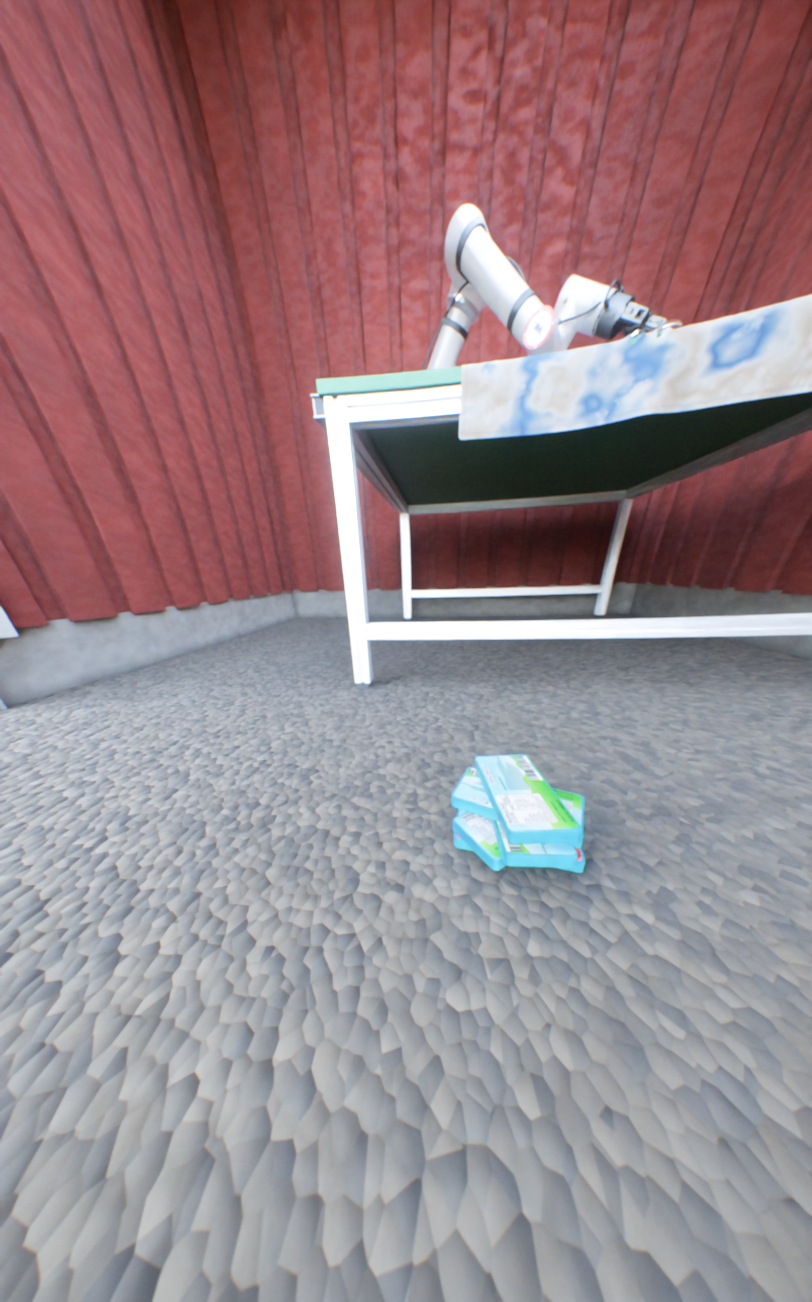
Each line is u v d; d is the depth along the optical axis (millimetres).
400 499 1681
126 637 1265
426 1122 252
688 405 706
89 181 1294
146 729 804
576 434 1044
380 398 755
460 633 938
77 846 480
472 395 726
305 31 1671
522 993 307
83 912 393
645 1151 247
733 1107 264
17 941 374
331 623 2272
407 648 1524
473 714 832
